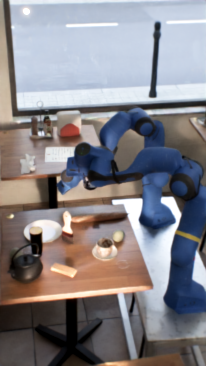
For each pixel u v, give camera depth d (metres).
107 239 2.598
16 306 3.333
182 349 3.048
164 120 4.202
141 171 2.206
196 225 2.215
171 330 2.339
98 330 3.165
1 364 2.945
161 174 2.800
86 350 2.964
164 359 2.045
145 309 2.448
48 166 3.378
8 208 4.307
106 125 2.690
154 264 2.730
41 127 3.758
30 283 2.411
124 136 4.213
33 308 3.319
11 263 2.412
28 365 2.940
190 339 2.308
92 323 3.163
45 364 2.946
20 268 2.361
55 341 3.064
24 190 4.307
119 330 3.167
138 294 2.534
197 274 2.667
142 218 3.031
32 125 3.696
